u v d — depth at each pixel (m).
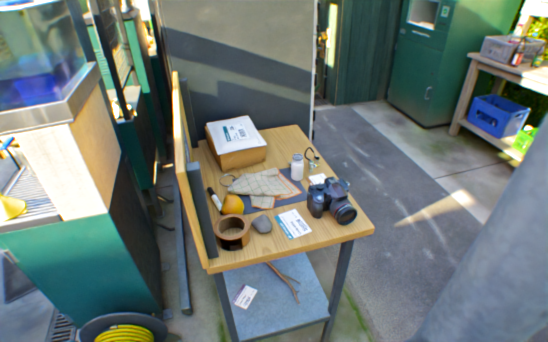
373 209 2.211
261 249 0.834
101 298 1.319
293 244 0.843
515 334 0.256
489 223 0.252
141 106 2.132
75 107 0.857
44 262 1.108
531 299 0.225
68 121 0.829
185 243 2.023
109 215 1.063
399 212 2.171
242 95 1.291
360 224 0.891
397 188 2.389
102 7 1.651
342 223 0.885
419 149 2.841
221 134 1.151
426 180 2.454
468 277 0.275
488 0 2.405
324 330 1.345
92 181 0.964
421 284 1.682
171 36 1.074
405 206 2.218
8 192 1.113
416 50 2.947
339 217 0.856
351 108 3.611
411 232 2.009
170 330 1.530
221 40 1.132
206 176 1.114
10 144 0.840
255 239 0.864
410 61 3.075
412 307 1.571
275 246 0.840
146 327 1.270
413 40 2.953
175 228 2.001
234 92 1.273
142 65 2.214
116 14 1.897
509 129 2.570
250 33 1.144
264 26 1.141
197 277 1.802
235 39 1.143
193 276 1.809
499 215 0.235
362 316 1.553
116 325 1.187
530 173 0.202
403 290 1.660
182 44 1.102
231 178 1.098
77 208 1.008
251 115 1.359
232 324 1.059
